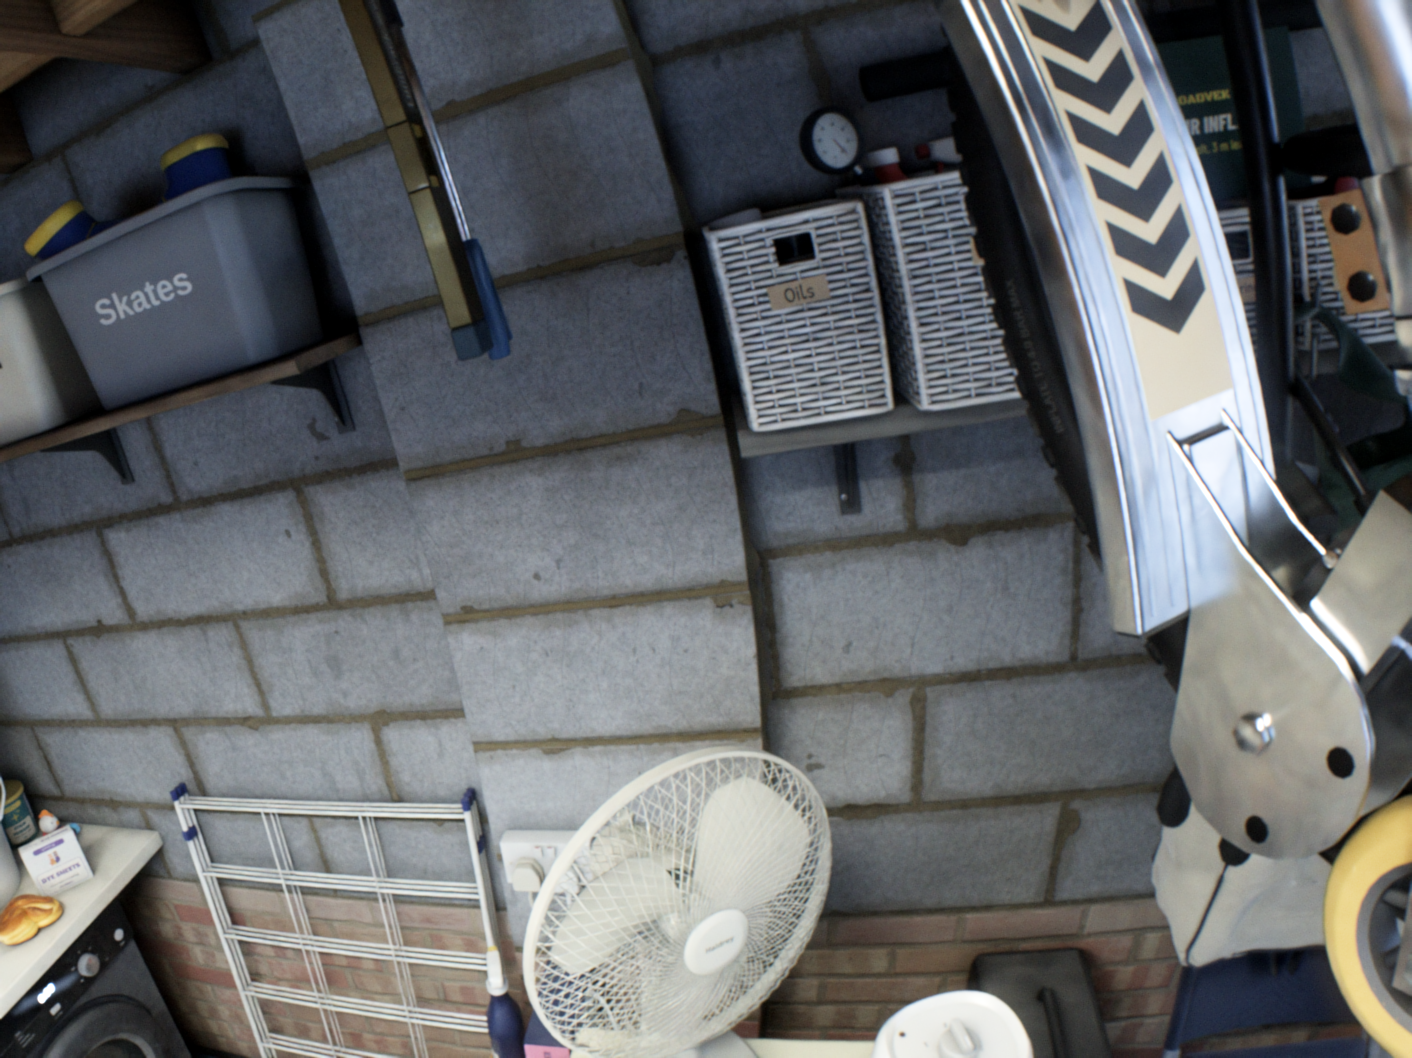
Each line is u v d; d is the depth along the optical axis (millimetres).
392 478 1291
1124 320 174
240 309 1036
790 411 740
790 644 1042
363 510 1341
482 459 1098
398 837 1575
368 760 1539
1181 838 595
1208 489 162
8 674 2011
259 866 1819
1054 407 314
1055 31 166
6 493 1761
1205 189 159
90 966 1737
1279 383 256
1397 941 100
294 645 1524
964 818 960
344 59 963
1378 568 103
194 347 1093
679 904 720
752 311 721
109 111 1305
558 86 846
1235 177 426
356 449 1304
